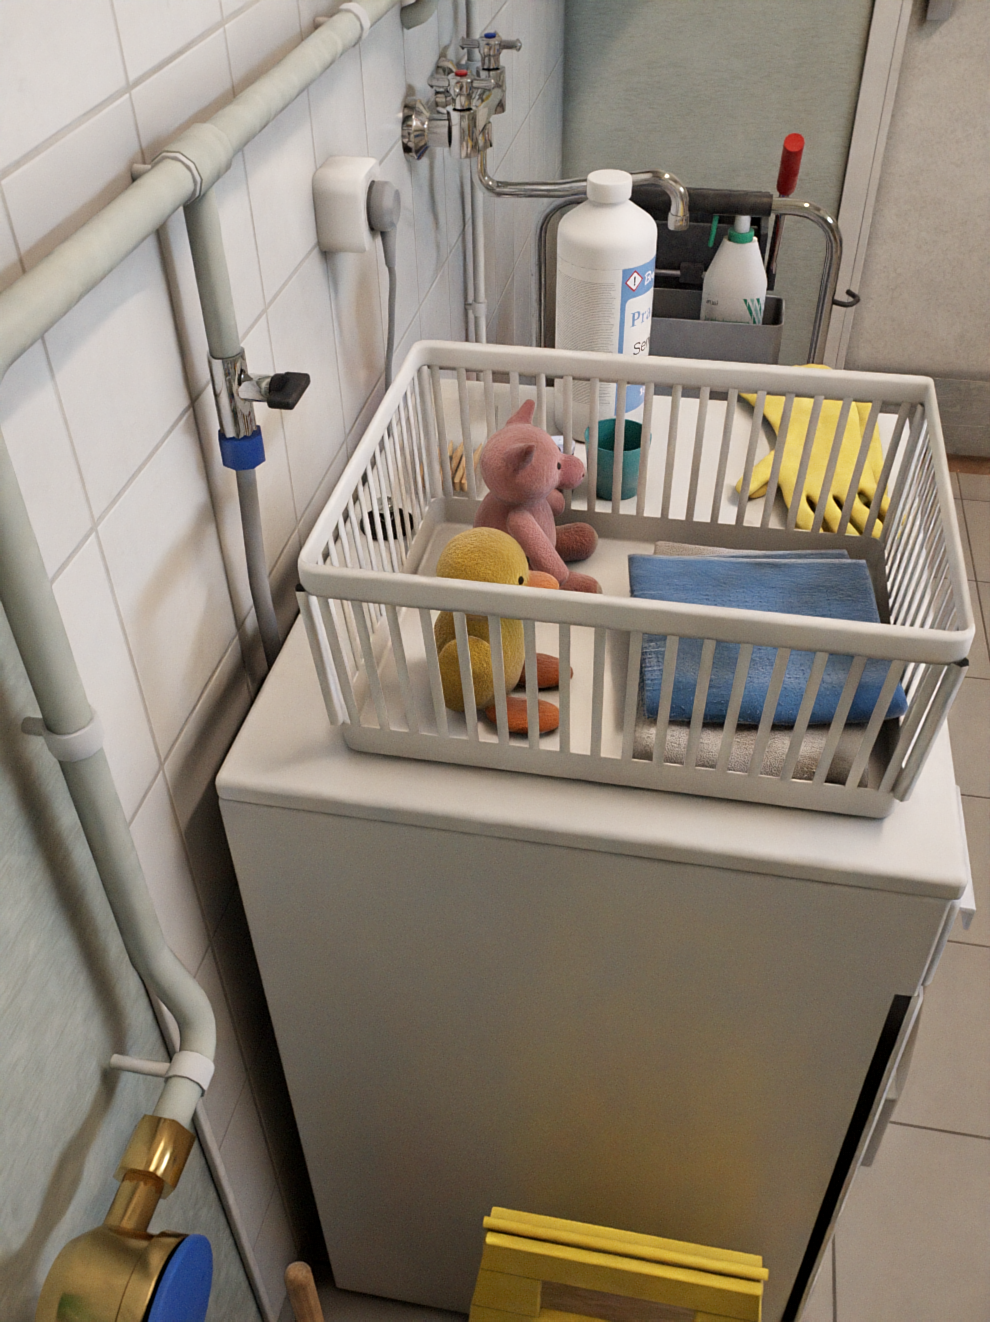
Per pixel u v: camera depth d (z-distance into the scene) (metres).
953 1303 1.364
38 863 0.700
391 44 1.169
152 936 0.756
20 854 0.679
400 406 0.926
